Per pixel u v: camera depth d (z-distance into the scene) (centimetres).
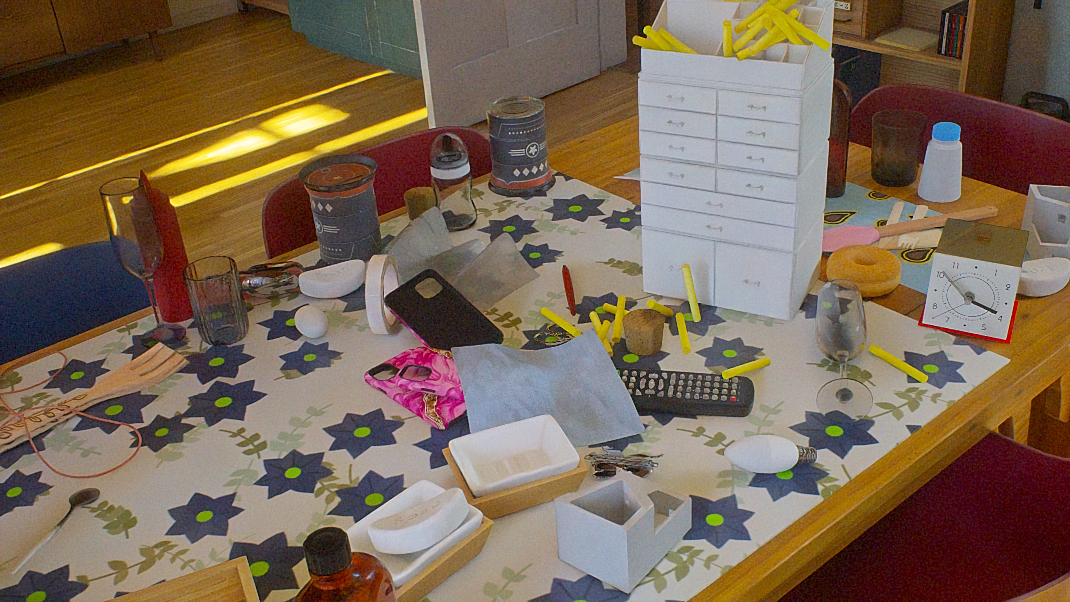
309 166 157.8
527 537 107.5
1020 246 130.3
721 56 125.8
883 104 198.9
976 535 144.9
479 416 123.3
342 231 155.2
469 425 122.8
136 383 133.0
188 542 110.0
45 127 441.0
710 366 130.5
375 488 115.4
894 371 127.2
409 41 445.9
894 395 123.2
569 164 184.9
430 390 126.0
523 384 126.6
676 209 137.4
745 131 127.8
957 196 163.9
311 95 452.2
